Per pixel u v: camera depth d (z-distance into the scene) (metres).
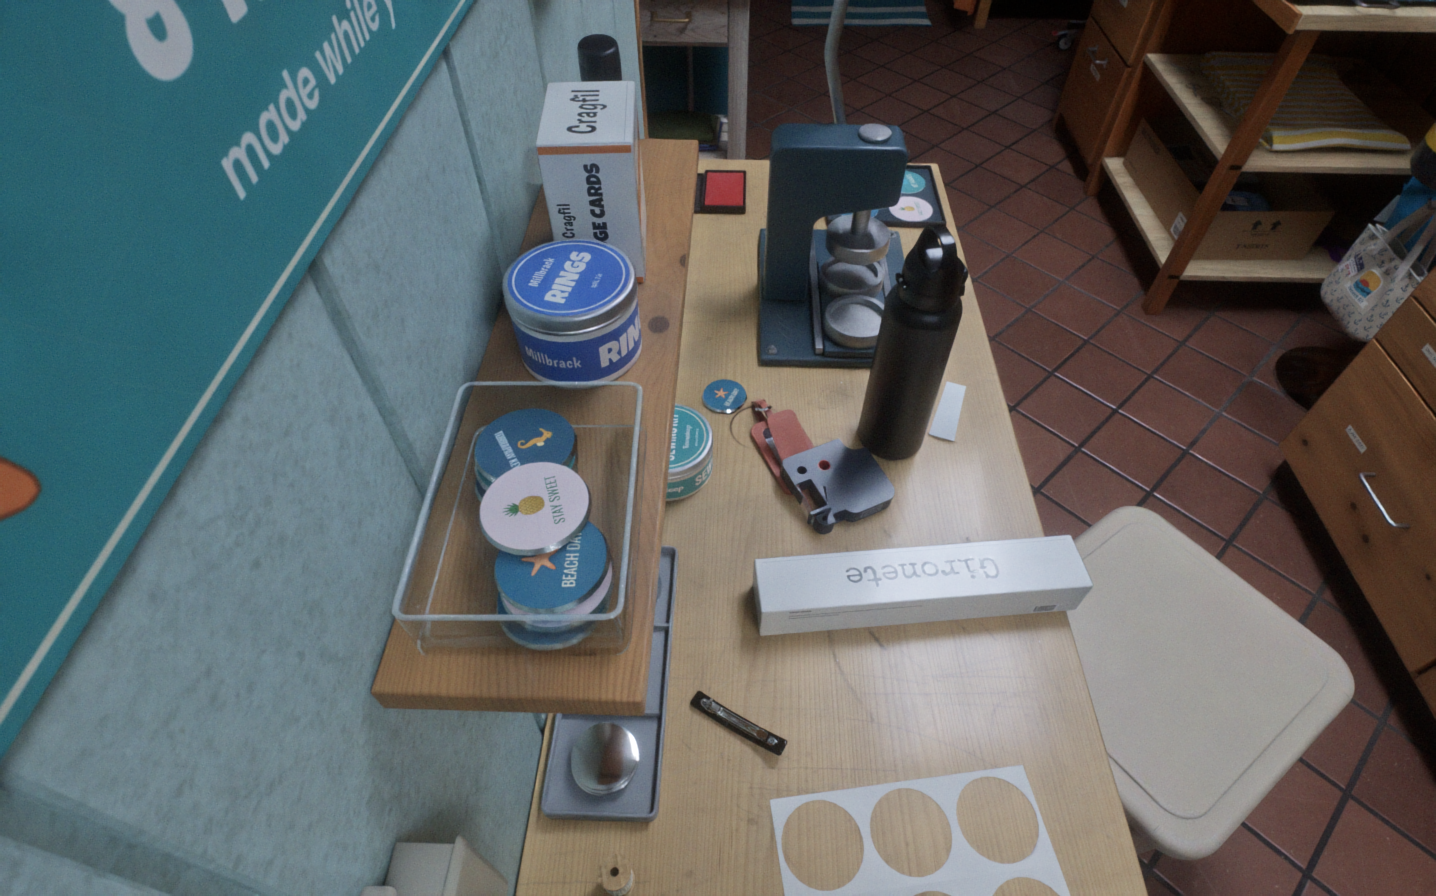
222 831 0.263
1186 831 0.962
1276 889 1.380
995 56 3.625
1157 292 2.342
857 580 0.756
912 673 0.747
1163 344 2.322
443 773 0.466
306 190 0.286
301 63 0.281
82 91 0.188
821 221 1.244
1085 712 0.723
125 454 0.204
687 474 0.847
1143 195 2.563
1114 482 1.979
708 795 0.673
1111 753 1.019
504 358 0.508
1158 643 1.122
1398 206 1.921
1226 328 2.372
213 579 0.255
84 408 0.191
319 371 0.317
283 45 0.270
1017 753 0.698
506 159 0.560
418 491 0.436
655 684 0.734
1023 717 0.720
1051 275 2.542
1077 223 2.735
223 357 0.242
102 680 0.211
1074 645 0.767
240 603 0.269
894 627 0.779
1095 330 2.363
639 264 0.547
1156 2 2.381
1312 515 1.876
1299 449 1.845
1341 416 1.719
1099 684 1.081
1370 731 1.566
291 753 0.303
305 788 0.314
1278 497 1.951
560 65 0.716
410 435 0.407
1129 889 0.628
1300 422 1.844
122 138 0.201
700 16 2.223
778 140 0.929
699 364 1.026
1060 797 0.674
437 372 0.442
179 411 0.224
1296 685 1.082
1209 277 2.292
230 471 0.262
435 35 0.401
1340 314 1.984
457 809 0.492
